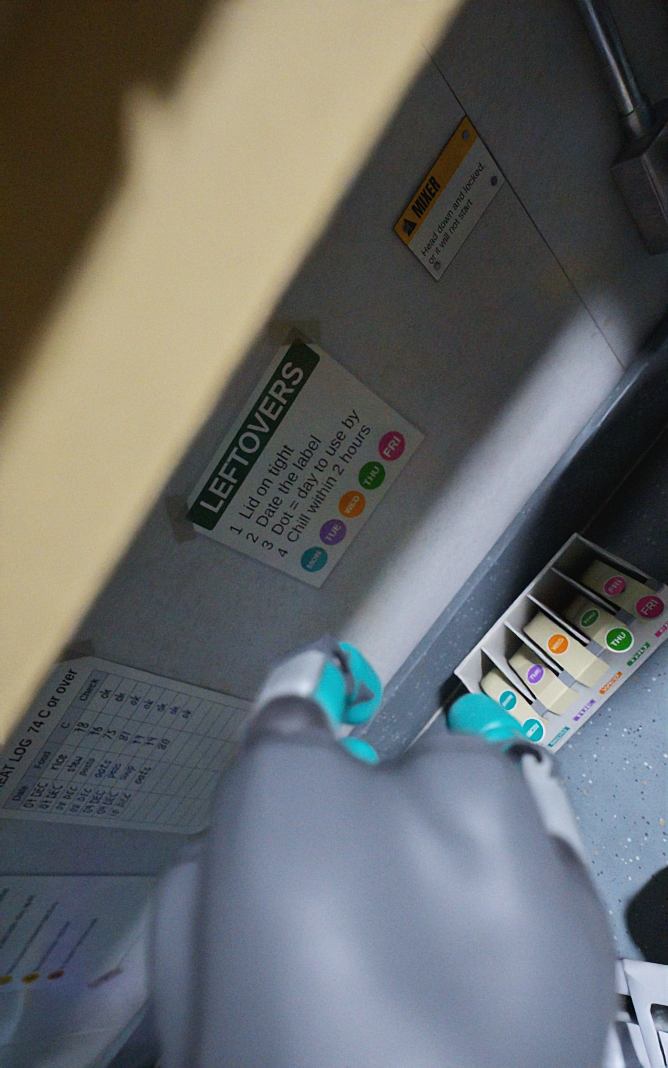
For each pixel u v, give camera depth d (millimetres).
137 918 590
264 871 75
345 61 53
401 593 527
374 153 331
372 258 361
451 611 545
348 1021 62
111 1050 676
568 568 485
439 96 332
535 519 525
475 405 457
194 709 481
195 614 436
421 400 431
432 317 401
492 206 380
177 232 54
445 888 78
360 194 339
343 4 51
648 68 381
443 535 514
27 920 517
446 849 81
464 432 465
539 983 69
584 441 505
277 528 428
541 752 151
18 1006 577
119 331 56
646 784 407
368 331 384
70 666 408
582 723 463
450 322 409
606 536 539
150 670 443
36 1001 587
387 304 381
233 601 446
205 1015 70
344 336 378
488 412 466
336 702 123
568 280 437
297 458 406
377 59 54
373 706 172
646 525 509
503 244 397
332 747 97
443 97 333
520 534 526
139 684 443
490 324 425
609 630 406
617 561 430
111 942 590
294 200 57
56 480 60
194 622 439
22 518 61
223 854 81
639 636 420
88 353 56
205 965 73
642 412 518
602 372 502
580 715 452
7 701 71
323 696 120
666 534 488
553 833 122
